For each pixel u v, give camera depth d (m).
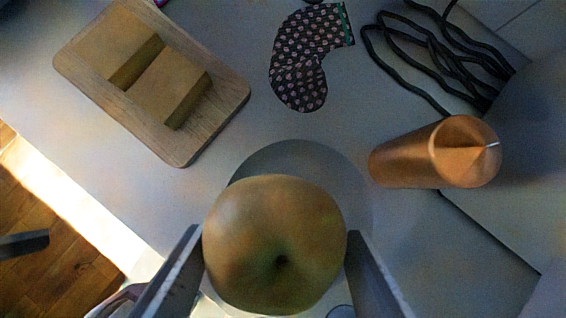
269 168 0.299
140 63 0.296
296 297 0.093
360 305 0.089
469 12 0.370
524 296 0.322
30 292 1.088
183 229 0.307
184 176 0.316
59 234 1.127
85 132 0.315
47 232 0.102
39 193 1.145
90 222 1.142
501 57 0.355
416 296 0.313
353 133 0.337
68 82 0.323
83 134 0.315
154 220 0.306
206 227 0.093
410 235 0.323
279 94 0.333
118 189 0.309
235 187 0.100
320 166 0.298
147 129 0.303
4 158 1.156
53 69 0.324
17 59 0.323
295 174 0.314
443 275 0.319
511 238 0.278
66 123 0.315
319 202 0.094
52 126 0.314
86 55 0.274
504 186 0.221
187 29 0.342
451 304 0.315
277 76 0.324
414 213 0.327
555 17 0.310
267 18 0.352
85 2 0.339
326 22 0.352
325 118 0.337
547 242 0.237
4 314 1.071
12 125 0.311
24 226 1.122
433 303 0.314
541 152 0.206
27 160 1.161
